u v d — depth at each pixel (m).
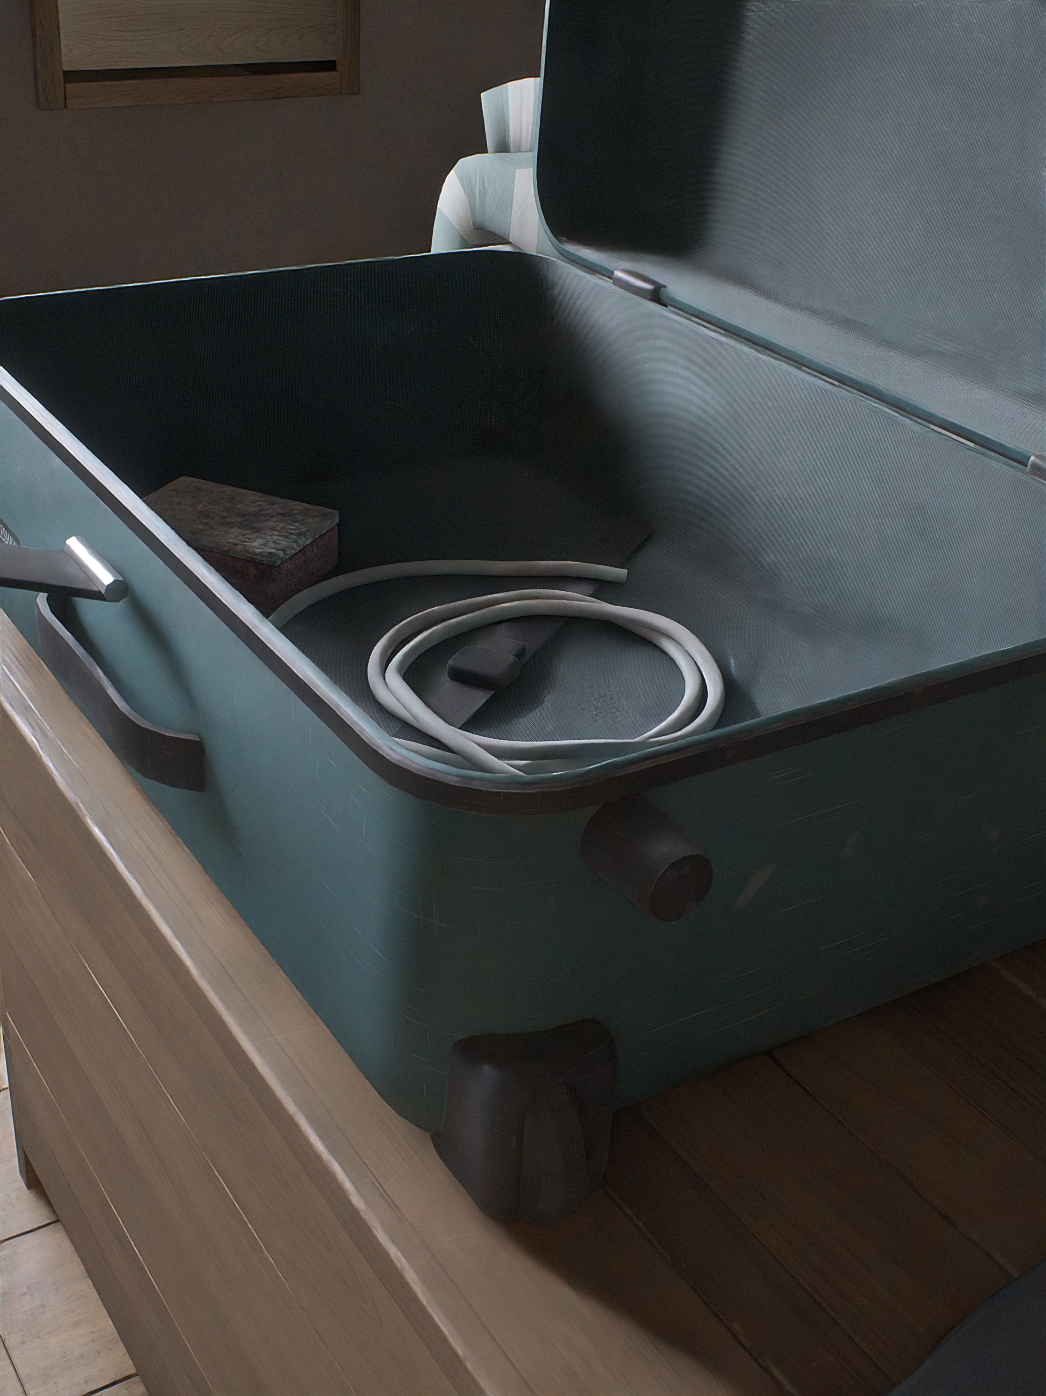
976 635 0.745
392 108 2.729
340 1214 0.550
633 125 0.979
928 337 0.817
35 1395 1.010
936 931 0.604
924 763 0.557
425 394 0.996
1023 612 0.719
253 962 0.638
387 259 0.946
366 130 2.722
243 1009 0.615
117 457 0.911
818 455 0.807
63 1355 1.036
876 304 0.845
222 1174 0.743
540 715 0.752
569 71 0.954
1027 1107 0.591
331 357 0.953
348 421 0.976
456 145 2.818
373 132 2.730
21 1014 1.038
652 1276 0.516
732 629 0.836
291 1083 0.582
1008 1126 0.582
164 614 0.623
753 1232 0.534
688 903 0.475
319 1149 0.557
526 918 0.494
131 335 0.885
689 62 0.931
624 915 0.511
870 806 0.552
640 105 0.972
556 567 0.867
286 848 0.569
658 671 0.794
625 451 0.942
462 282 0.976
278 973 0.633
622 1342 0.494
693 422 0.884
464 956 0.501
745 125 0.902
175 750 0.621
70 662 0.678
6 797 0.944
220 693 0.591
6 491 0.775
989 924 0.620
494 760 0.691
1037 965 0.662
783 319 0.861
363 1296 0.621
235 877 0.620
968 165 0.780
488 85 2.801
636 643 0.818
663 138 0.962
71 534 0.702
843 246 0.857
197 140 2.584
